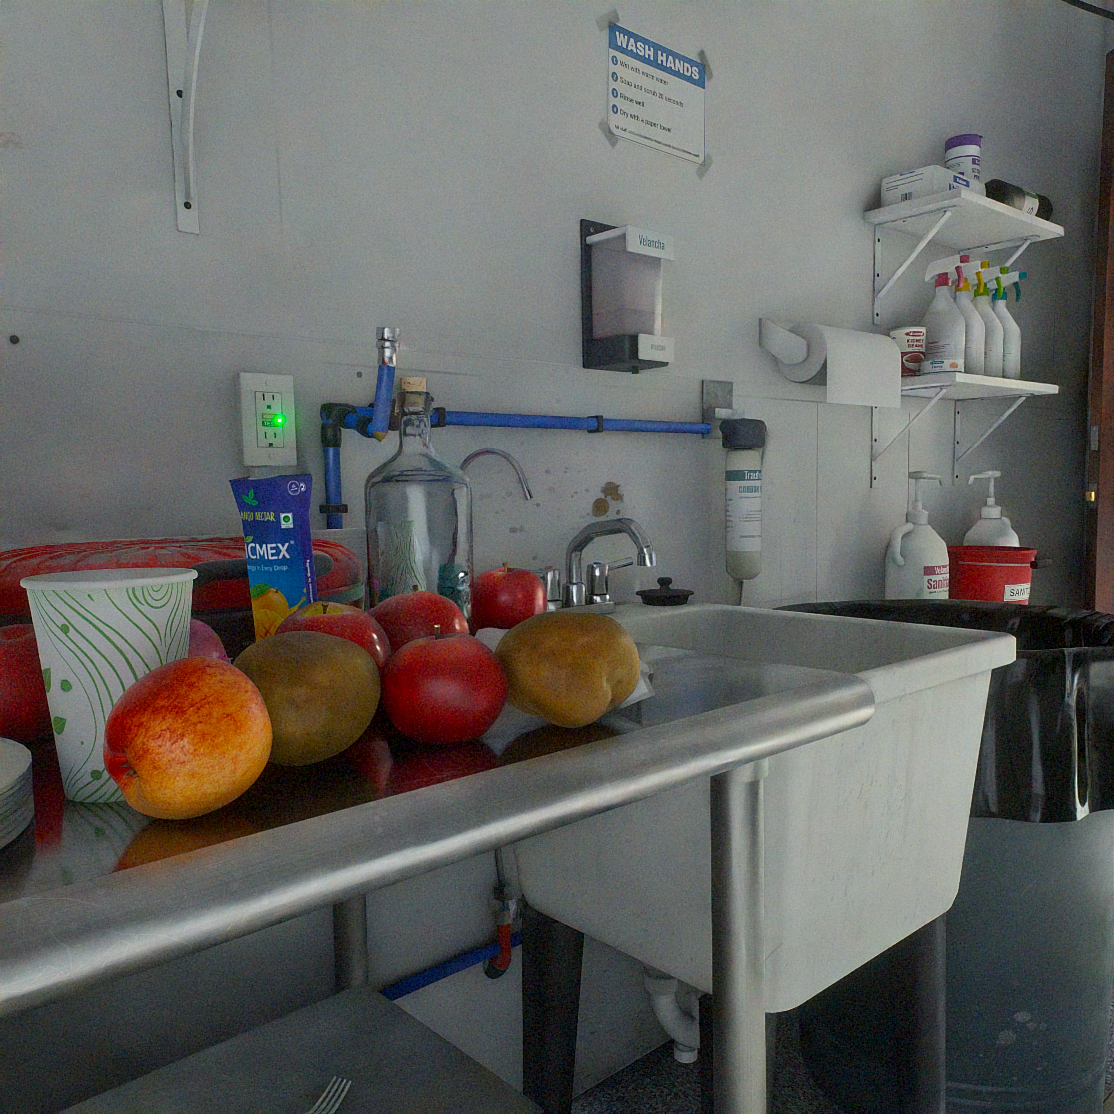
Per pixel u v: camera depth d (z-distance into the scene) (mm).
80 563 753
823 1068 1665
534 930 1259
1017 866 1441
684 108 1744
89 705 469
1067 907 1465
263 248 1229
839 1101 1635
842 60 2069
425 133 1382
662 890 1075
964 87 2428
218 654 572
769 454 1971
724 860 743
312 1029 958
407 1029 953
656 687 719
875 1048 1559
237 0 1194
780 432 1992
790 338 1876
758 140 1893
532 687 577
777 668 784
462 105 1422
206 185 1178
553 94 1537
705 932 1036
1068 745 1355
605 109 1615
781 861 973
